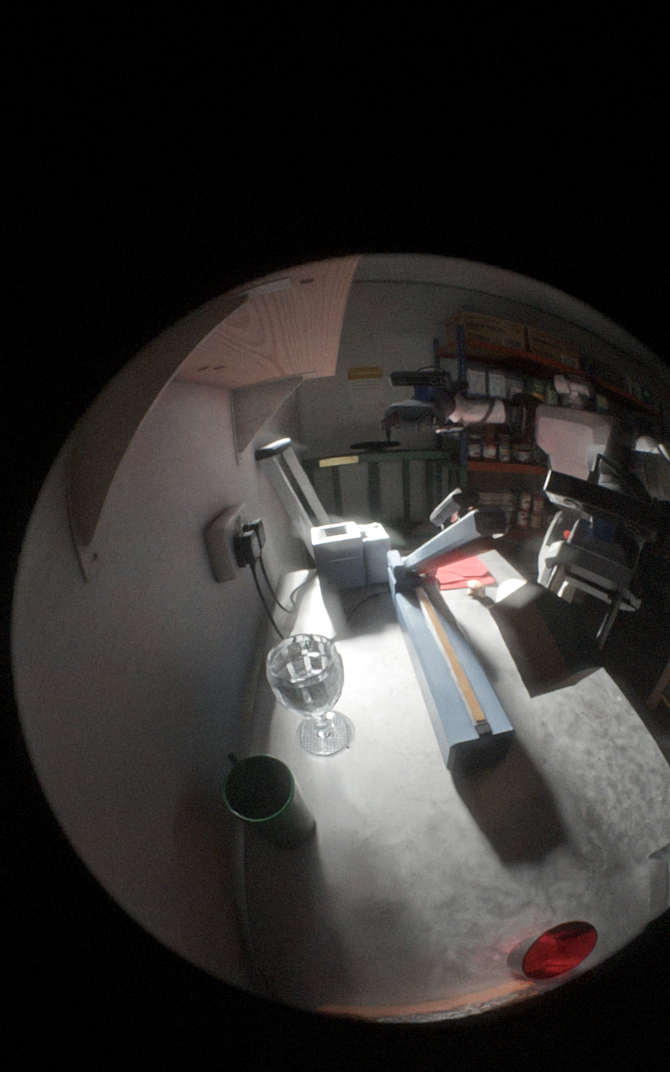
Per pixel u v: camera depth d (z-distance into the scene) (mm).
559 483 269
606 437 605
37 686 86
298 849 316
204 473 396
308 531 856
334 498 2012
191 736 310
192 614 363
